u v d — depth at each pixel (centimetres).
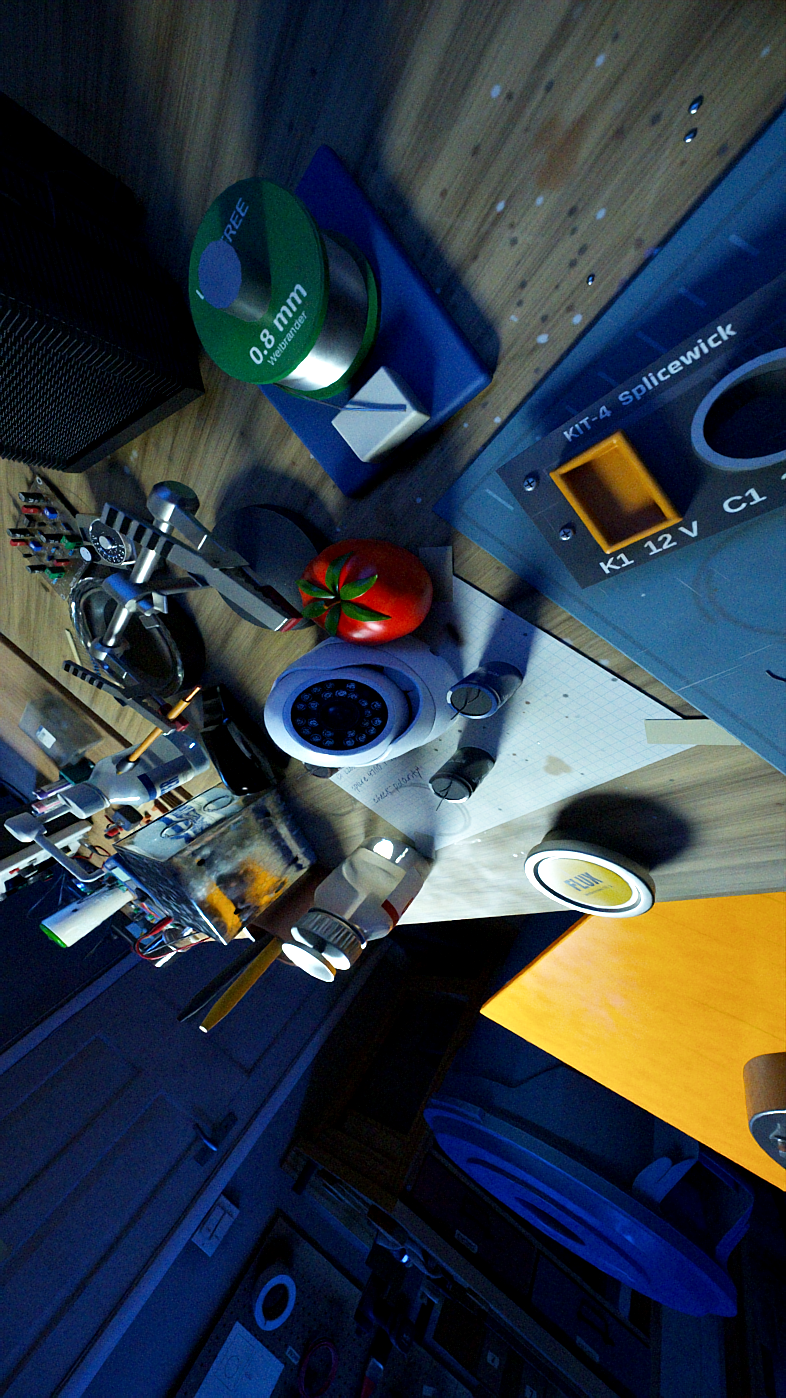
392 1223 114.0
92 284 15.1
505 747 22.1
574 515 13.9
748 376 10.3
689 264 10.9
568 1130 83.1
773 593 13.5
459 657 20.6
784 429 10.8
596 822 21.9
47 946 157.0
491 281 13.0
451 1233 116.5
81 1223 123.0
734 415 11.1
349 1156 137.3
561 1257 169.4
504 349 13.7
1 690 59.2
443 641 20.5
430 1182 121.3
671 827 20.0
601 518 13.5
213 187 15.3
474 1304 116.4
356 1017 189.9
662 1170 76.7
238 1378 117.2
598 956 38.3
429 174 12.5
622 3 9.6
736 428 11.2
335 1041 180.3
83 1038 146.5
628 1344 119.0
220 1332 120.5
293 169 13.9
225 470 21.5
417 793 27.5
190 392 18.4
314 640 24.8
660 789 19.2
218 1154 143.9
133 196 16.3
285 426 18.7
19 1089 133.0
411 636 21.2
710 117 9.8
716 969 32.4
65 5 14.5
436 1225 116.1
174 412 20.0
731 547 13.4
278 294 12.7
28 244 13.7
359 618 16.8
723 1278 71.8
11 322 13.8
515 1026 53.2
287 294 12.6
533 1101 88.4
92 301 15.1
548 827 23.7
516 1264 118.7
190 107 14.3
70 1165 128.3
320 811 34.8
